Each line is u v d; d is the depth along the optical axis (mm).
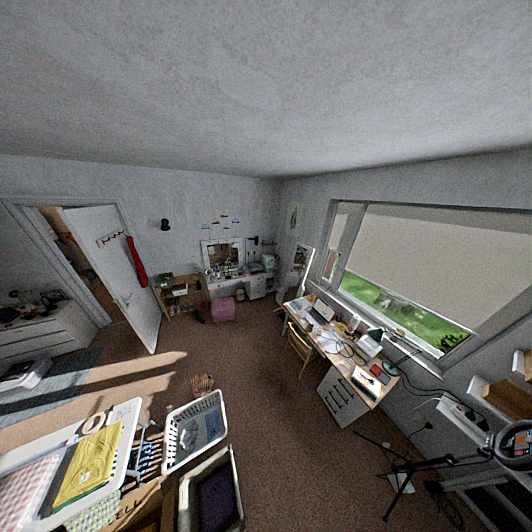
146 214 1829
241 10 225
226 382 1660
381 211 1234
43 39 272
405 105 423
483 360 832
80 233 1059
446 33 236
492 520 818
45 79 373
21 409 1294
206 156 1137
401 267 1168
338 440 1265
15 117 569
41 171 1281
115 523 736
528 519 756
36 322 1516
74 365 1685
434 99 388
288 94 416
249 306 2898
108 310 2551
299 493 1008
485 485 848
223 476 1029
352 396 1104
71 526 574
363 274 1481
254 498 981
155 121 599
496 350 784
